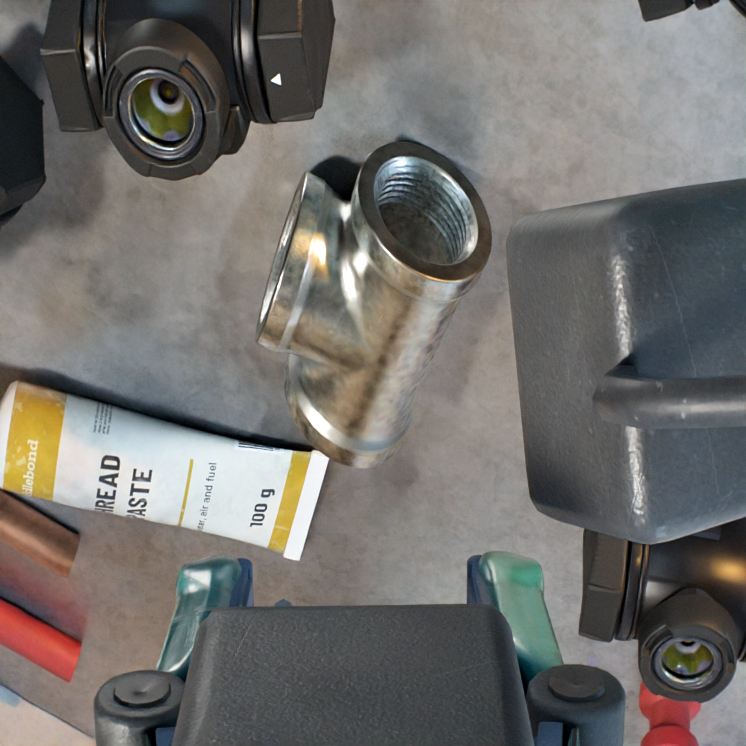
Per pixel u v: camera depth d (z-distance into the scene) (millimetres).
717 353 125
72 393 553
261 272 510
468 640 132
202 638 134
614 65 439
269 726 118
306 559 596
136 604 633
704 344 125
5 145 441
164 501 553
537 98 451
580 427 131
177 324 531
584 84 445
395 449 496
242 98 400
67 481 540
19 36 467
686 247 124
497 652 130
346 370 468
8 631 638
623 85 443
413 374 470
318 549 591
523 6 433
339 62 455
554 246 132
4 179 436
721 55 430
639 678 608
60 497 545
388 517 573
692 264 124
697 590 492
